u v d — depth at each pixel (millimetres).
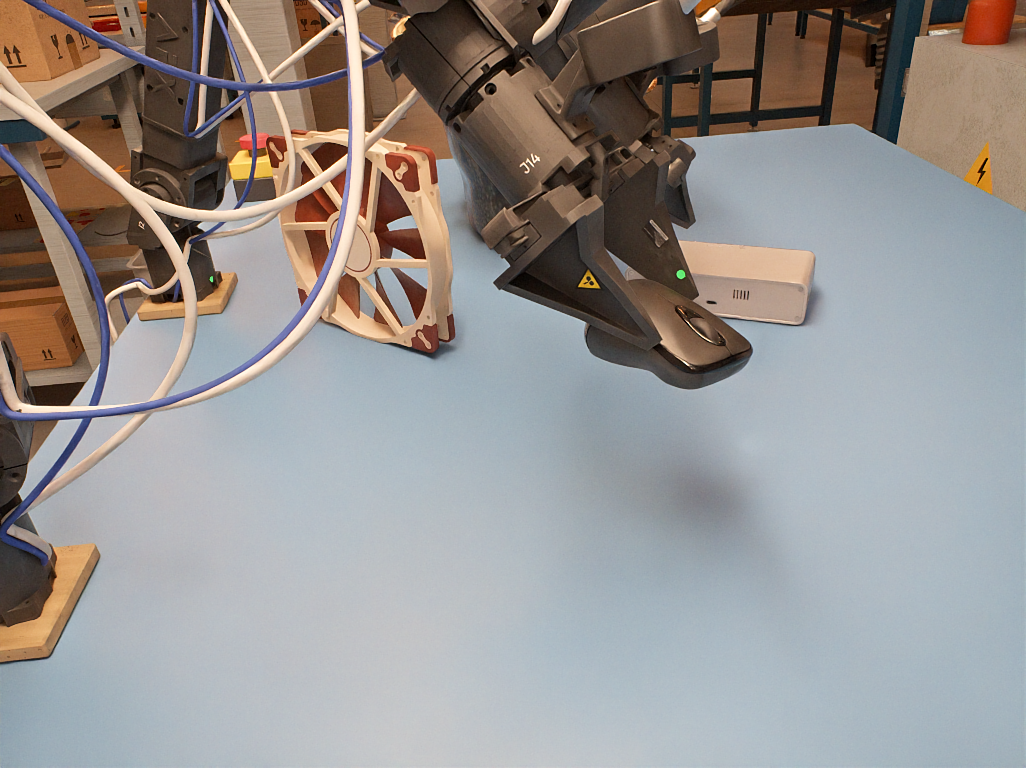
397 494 545
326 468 576
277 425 628
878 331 696
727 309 730
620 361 440
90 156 348
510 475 555
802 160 1127
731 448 566
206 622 457
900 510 500
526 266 392
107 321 381
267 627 451
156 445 615
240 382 369
